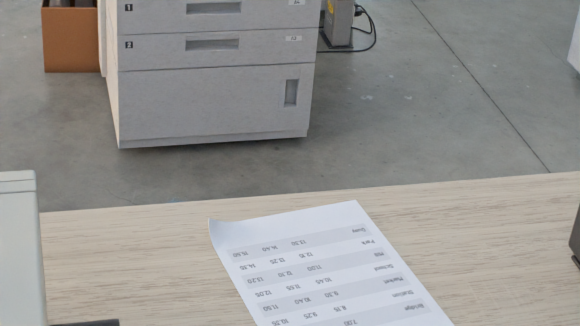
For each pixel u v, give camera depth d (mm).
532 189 1355
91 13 3374
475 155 3238
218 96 3013
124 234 1197
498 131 3383
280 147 3181
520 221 1289
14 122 3177
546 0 4412
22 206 904
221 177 3010
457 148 3266
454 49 3899
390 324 1098
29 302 795
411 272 1179
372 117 3392
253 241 1205
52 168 2975
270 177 3032
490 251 1229
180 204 1259
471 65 3793
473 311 1130
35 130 3147
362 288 1147
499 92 3625
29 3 3944
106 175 2968
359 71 3672
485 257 1218
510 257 1221
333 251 1201
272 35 2944
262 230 1225
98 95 3366
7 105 3263
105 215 1226
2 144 3062
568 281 1190
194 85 2971
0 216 888
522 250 1236
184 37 2875
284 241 1210
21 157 3011
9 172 948
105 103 3325
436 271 1187
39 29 3754
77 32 3405
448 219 1279
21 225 880
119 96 2928
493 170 3170
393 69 3708
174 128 3037
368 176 3081
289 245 1204
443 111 3469
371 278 1164
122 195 2888
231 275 1148
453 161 3196
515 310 1137
